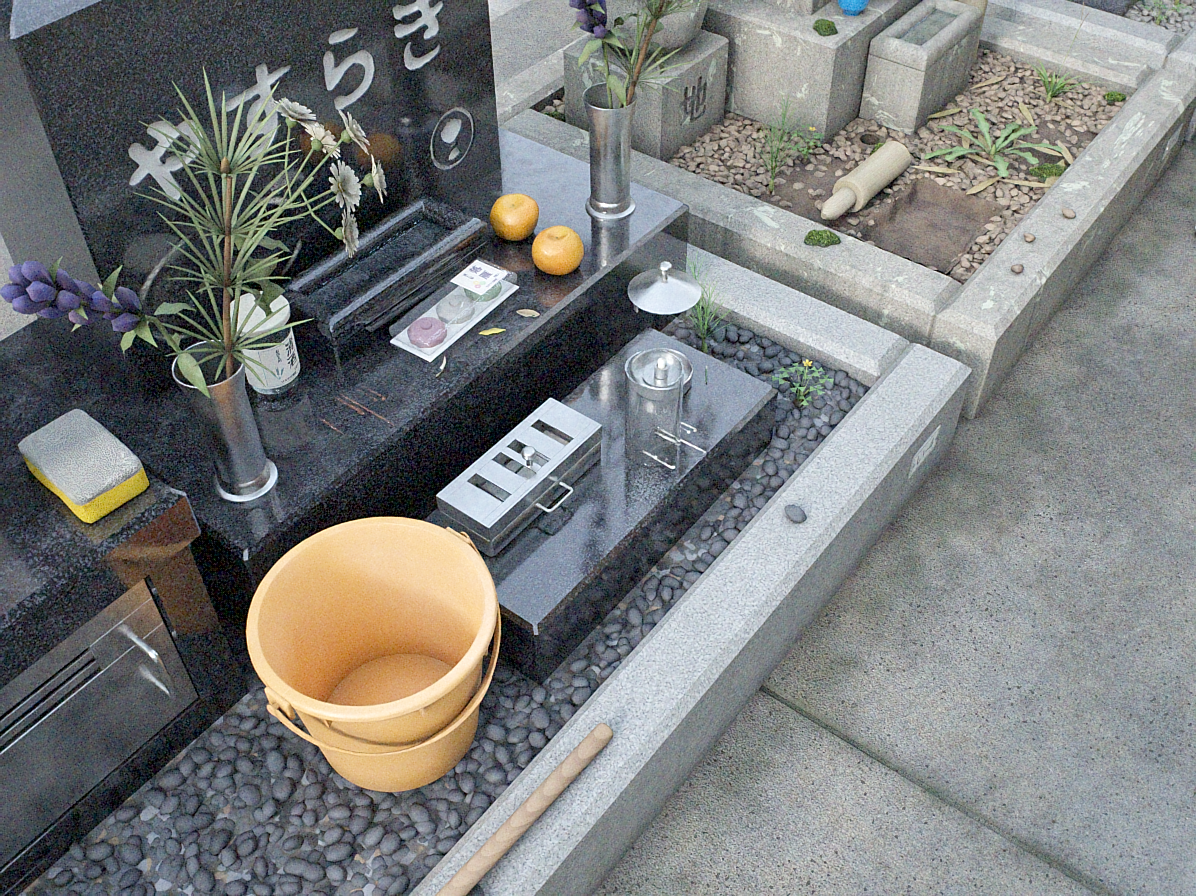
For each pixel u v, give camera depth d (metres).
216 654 1.178
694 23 1.851
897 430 1.461
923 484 1.614
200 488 1.213
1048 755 1.321
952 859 1.238
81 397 1.313
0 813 1.033
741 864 1.239
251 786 1.166
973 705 1.369
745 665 1.296
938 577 1.501
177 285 1.266
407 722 1.046
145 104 1.133
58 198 1.133
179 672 1.149
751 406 1.408
